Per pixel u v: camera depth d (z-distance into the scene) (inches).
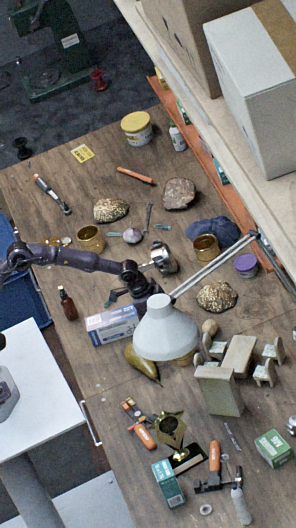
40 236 174.80
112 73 205.39
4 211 237.35
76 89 204.87
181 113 173.06
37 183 182.02
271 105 83.12
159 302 128.78
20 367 161.36
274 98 82.87
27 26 199.03
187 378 149.57
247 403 144.49
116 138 185.91
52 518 170.91
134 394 149.99
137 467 142.14
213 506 135.66
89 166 182.91
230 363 146.06
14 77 212.24
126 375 152.46
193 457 140.03
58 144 195.65
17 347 164.06
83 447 195.17
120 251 168.34
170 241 167.14
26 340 164.53
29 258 147.78
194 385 148.51
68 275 167.71
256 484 136.21
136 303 151.32
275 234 106.95
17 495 166.53
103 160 183.04
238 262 158.72
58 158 186.20
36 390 157.81
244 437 141.15
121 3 139.28
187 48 94.64
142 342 129.64
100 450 193.98
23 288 210.84
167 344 128.63
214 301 155.36
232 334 152.61
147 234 169.30
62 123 199.27
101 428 147.59
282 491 134.65
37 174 182.93
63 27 200.93
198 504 136.35
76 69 205.65
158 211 171.99
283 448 136.56
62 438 197.46
